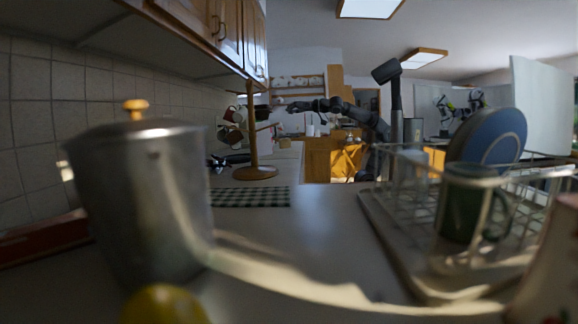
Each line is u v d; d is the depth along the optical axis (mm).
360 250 255
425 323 123
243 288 200
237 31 912
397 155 275
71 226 226
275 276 220
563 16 709
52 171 325
